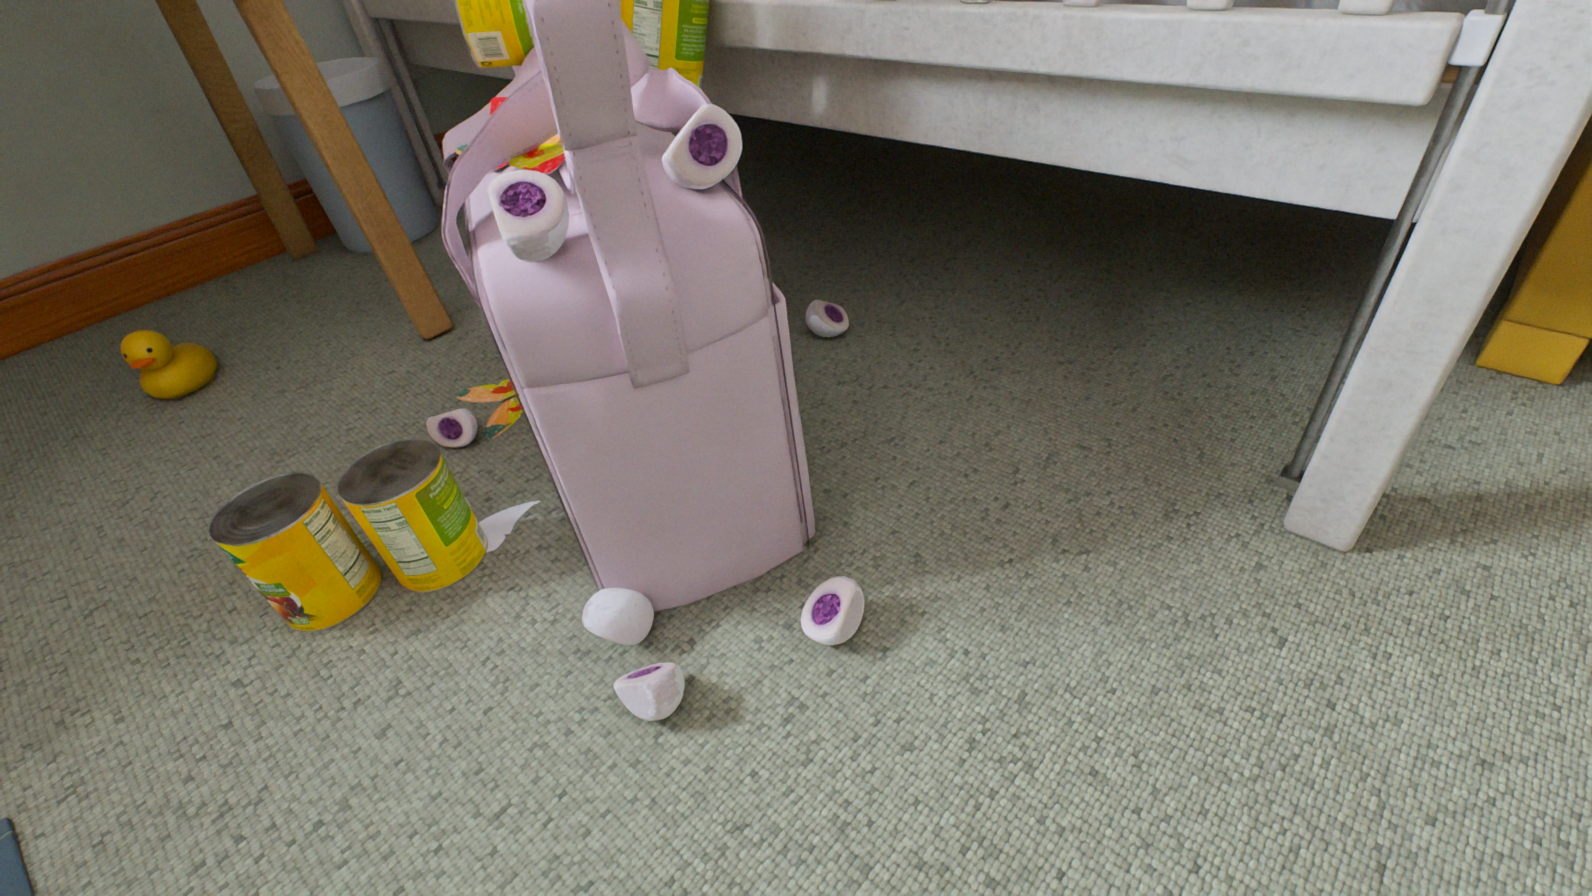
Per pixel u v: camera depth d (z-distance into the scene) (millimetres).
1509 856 379
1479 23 356
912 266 948
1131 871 391
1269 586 520
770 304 456
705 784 451
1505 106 357
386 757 486
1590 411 622
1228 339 755
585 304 402
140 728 523
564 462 454
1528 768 410
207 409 855
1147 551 555
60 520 720
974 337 805
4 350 1011
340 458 752
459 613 576
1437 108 408
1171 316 798
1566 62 336
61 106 981
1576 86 338
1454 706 441
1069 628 510
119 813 474
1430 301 418
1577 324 618
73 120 994
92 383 933
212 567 645
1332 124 442
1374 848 388
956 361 773
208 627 591
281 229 1146
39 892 439
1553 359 641
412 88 1213
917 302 876
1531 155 360
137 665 568
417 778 472
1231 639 491
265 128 1154
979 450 662
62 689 557
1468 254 396
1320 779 417
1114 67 469
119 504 730
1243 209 979
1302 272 841
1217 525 567
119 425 847
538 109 439
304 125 792
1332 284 815
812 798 438
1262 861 388
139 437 823
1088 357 755
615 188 351
